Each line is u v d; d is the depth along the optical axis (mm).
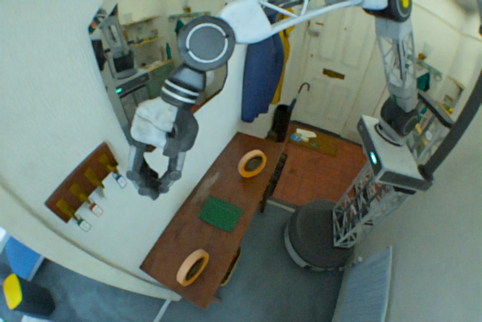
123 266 567
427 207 673
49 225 275
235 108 1095
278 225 1682
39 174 237
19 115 165
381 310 626
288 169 2141
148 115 255
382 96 1905
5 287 516
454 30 745
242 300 1246
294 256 1365
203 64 225
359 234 1423
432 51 1133
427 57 1165
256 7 195
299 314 1161
